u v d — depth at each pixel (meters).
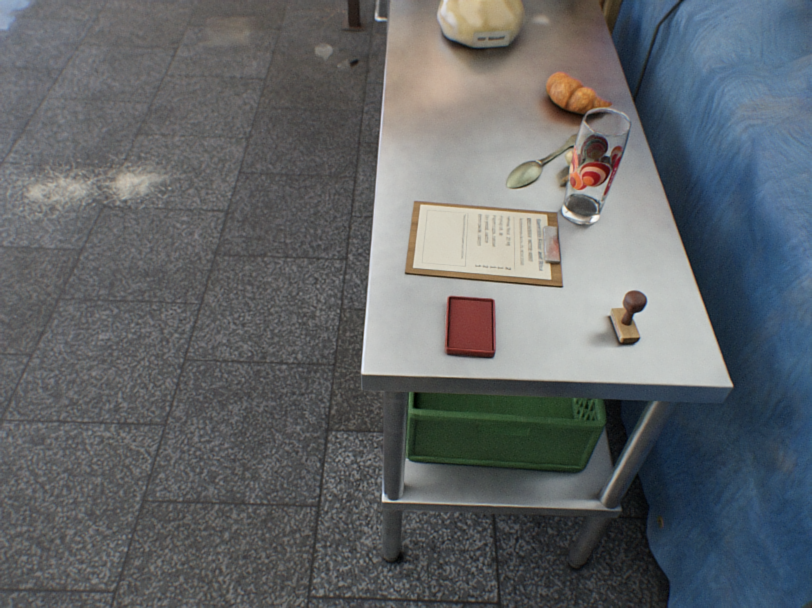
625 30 1.789
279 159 2.430
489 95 1.385
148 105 2.624
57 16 3.047
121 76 2.750
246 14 3.117
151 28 3.007
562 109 1.358
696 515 1.265
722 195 1.223
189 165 2.393
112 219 2.201
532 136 1.296
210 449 1.672
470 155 1.253
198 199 2.277
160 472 1.629
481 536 1.547
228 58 2.865
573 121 1.332
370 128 2.569
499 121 1.326
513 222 1.129
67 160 2.391
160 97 2.662
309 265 2.091
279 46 2.941
